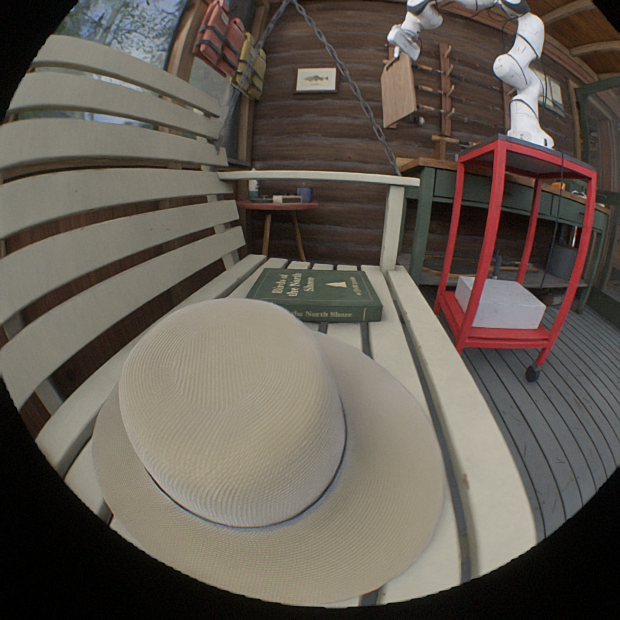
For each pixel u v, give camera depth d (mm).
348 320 328
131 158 247
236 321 160
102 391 118
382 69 1152
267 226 1066
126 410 60
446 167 821
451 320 726
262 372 114
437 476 96
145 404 68
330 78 1183
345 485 91
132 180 247
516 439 365
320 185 1395
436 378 209
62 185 123
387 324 326
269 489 54
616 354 450
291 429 76
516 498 52
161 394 80
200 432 66
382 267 545
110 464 51
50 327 91
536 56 363
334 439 91
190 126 389
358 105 1236
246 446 64
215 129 491
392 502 80
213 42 593
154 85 262
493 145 478
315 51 1148
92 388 113
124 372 81
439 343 269
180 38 502
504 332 601
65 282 127
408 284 464
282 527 55
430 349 258
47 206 102
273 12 1043
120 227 225
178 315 149
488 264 533
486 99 1117
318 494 74
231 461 56
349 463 107
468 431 137
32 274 77
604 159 1096
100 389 119
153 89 268
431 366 228
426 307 367
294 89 1214
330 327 321
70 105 102
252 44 884
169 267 318
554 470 181
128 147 232
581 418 291
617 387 270
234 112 1192
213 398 91
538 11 511
